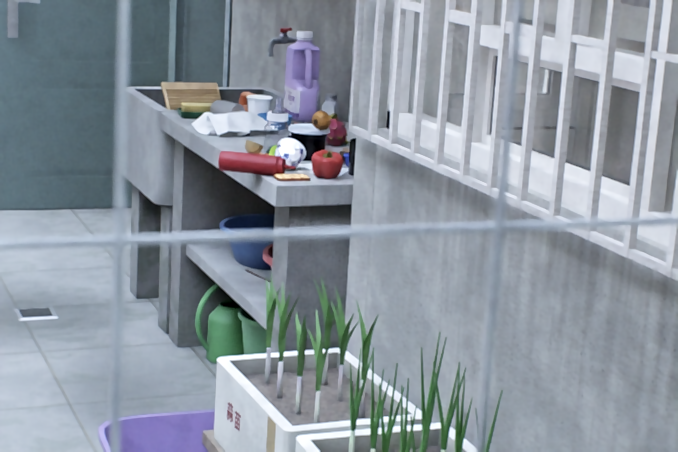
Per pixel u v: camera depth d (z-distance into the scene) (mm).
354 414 2540
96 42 6497
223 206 4641
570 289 2318
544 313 2401
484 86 2673
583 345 2285
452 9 2625
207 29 6715
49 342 4678
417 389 2902
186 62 6715
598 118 2151
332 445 2601
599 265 2232
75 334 4778
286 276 3641
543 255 2397
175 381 4375
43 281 5398
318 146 3882
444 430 2475
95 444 3840
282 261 3660
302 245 3636
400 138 2941
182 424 3566
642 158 2057
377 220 3070
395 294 2992
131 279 5298
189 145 4288
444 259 2761
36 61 6423
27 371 4387
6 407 4075
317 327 2743
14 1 6268
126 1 304
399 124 2991
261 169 3632
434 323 2814
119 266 318
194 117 4503
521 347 2480
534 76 2341
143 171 4855
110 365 4487
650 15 2014
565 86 2239
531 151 2374
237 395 2901
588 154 3273
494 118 2467
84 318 4963
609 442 2222
